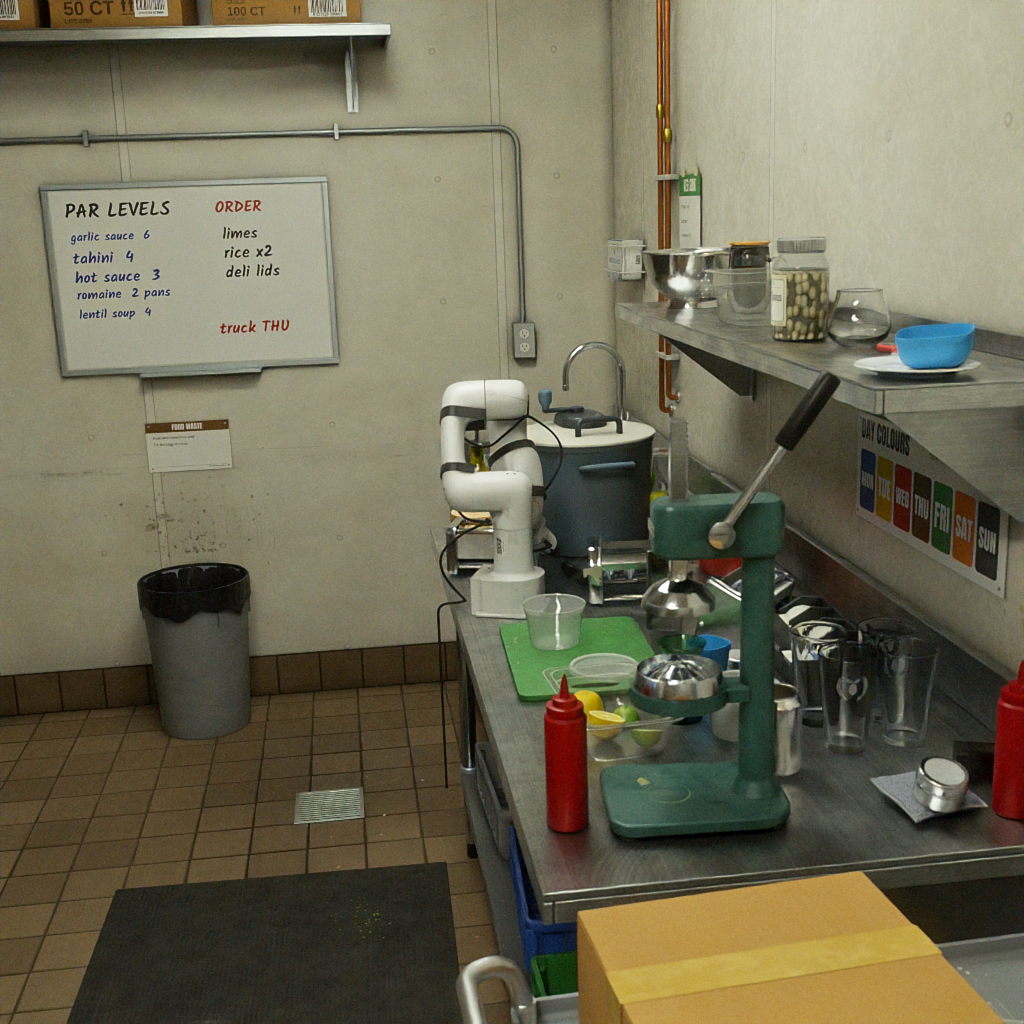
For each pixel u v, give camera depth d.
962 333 1.729
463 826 3.614
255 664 4.612
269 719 4.428
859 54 2.309
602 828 1.675
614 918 1.226
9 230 4.169
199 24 4.104
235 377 4.376
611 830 1.669
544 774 1.840
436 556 3.093
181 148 4.183
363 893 3.270
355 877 3.350
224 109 4.173
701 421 3.493
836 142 2.440
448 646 4.696
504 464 2.638
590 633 2.402
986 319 1.917
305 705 4.542
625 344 4.367
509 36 4.240
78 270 4.215
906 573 2.254
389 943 3.043
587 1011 1.225
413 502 4.561
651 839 1.642
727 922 1.212
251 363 4.355
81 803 3.838
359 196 4.293
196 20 4.016
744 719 1.680
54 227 4.174
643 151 3.942
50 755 4.191
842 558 2.517
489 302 4.434
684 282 2.779
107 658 4.541
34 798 3.883
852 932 1.189
